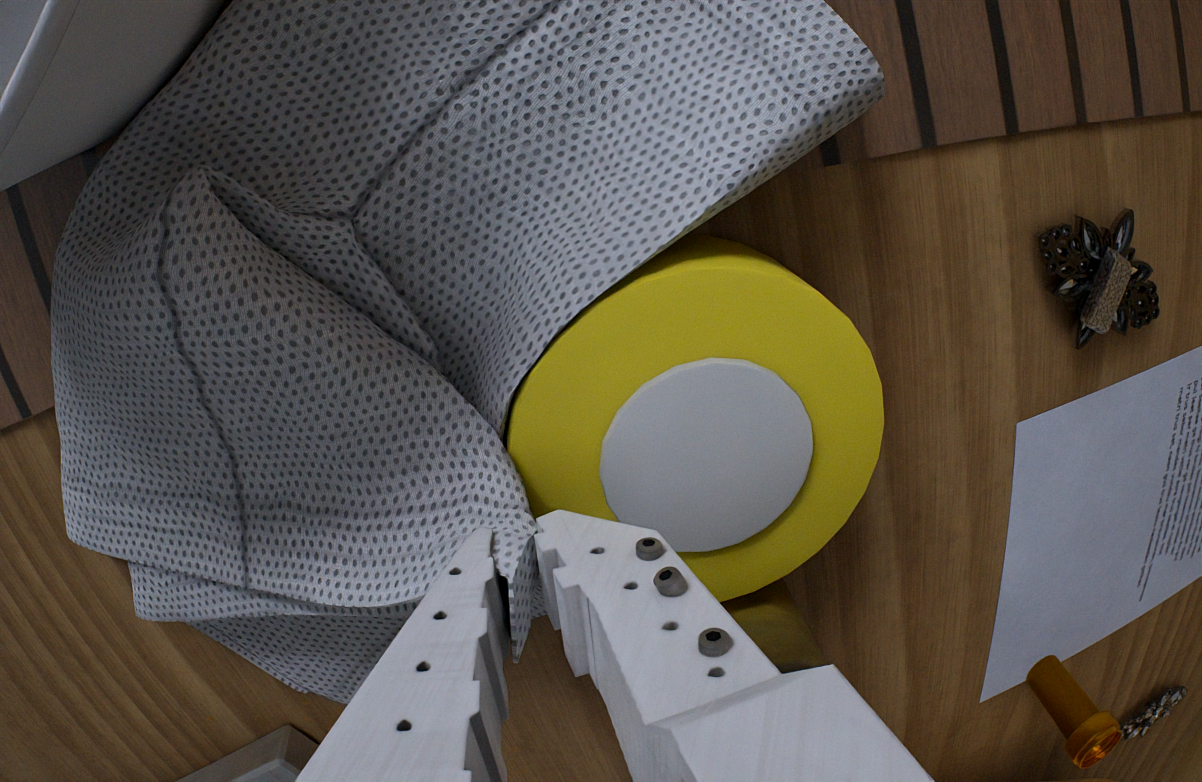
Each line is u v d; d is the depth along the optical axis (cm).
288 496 13.1
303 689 17.1
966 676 21.8
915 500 17.9
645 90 12.3
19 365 12.9
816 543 14.3
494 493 11.9
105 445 12.7
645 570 9.6
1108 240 15.1
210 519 13.3
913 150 14.0
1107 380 17.4
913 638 20.3
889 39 12.8
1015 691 23.1
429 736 7.0
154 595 13.9
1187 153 14.8
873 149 13.8
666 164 12.0
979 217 14.8
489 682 8.9
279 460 12.8
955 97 13.5
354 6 10.8
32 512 14.6
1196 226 15.8
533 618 16.3
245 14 10.1
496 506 11.8
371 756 6.7
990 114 13.7
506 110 12.3
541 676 18.6
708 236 13.9
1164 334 17.1
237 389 11.7
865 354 12.6
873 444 13.5
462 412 12.5
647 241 11.6
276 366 11.4
